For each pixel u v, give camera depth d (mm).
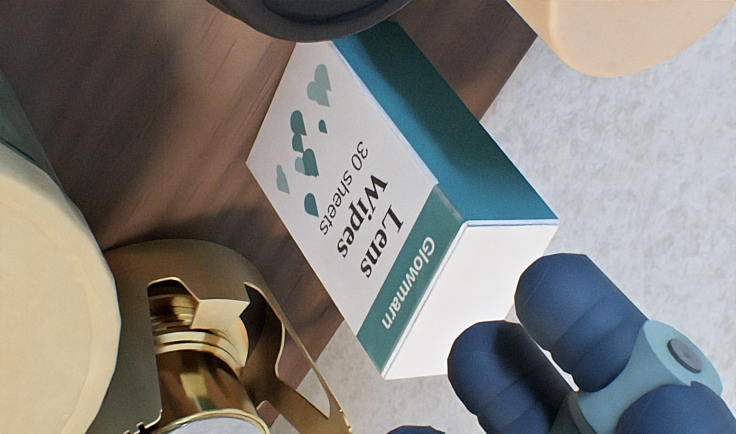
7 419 391
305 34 299
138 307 458
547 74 519
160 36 424
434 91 436
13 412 390
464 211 387
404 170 405
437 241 393
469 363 177
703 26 374
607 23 359
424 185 398
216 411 463
